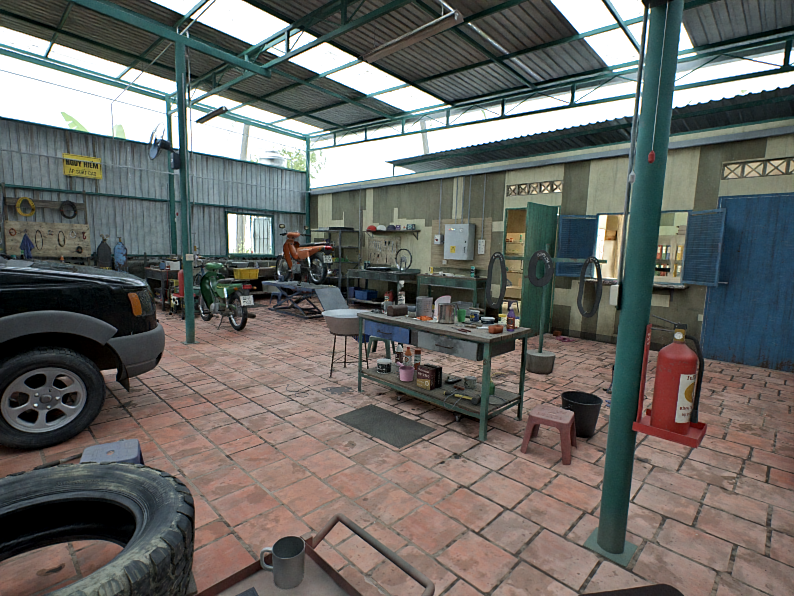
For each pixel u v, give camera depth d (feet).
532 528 6.490
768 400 12.712
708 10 14.610
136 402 11.163
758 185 16.061
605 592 5.115
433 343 10.223
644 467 8.461
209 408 10.893
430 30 12.352
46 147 24.641
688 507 7.148
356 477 7.797
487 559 5.805
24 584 5.169
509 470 8.200
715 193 17.007
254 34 19.435
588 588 5.350
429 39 18.510
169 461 8.198
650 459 8.802
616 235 26.721
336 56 20.907
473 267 25.046
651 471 8.326
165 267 27.307
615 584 5.427
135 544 4.051
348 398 11.897
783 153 15.504
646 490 7.630
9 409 8.077
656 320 18.832
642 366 5.565
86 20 19.471
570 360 16.876
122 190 27.556
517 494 7.391
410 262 27.887
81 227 25.647
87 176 25.918
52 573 5.352
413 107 27.529
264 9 16.464
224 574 5.413
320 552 5.853
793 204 15.421
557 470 8.248
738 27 15.462
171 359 15.399
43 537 5.198
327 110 29.896
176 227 30.175
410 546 6.021
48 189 24.686
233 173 32.685
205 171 31.172
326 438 9.357
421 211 28.232
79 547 5.819
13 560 5.560
